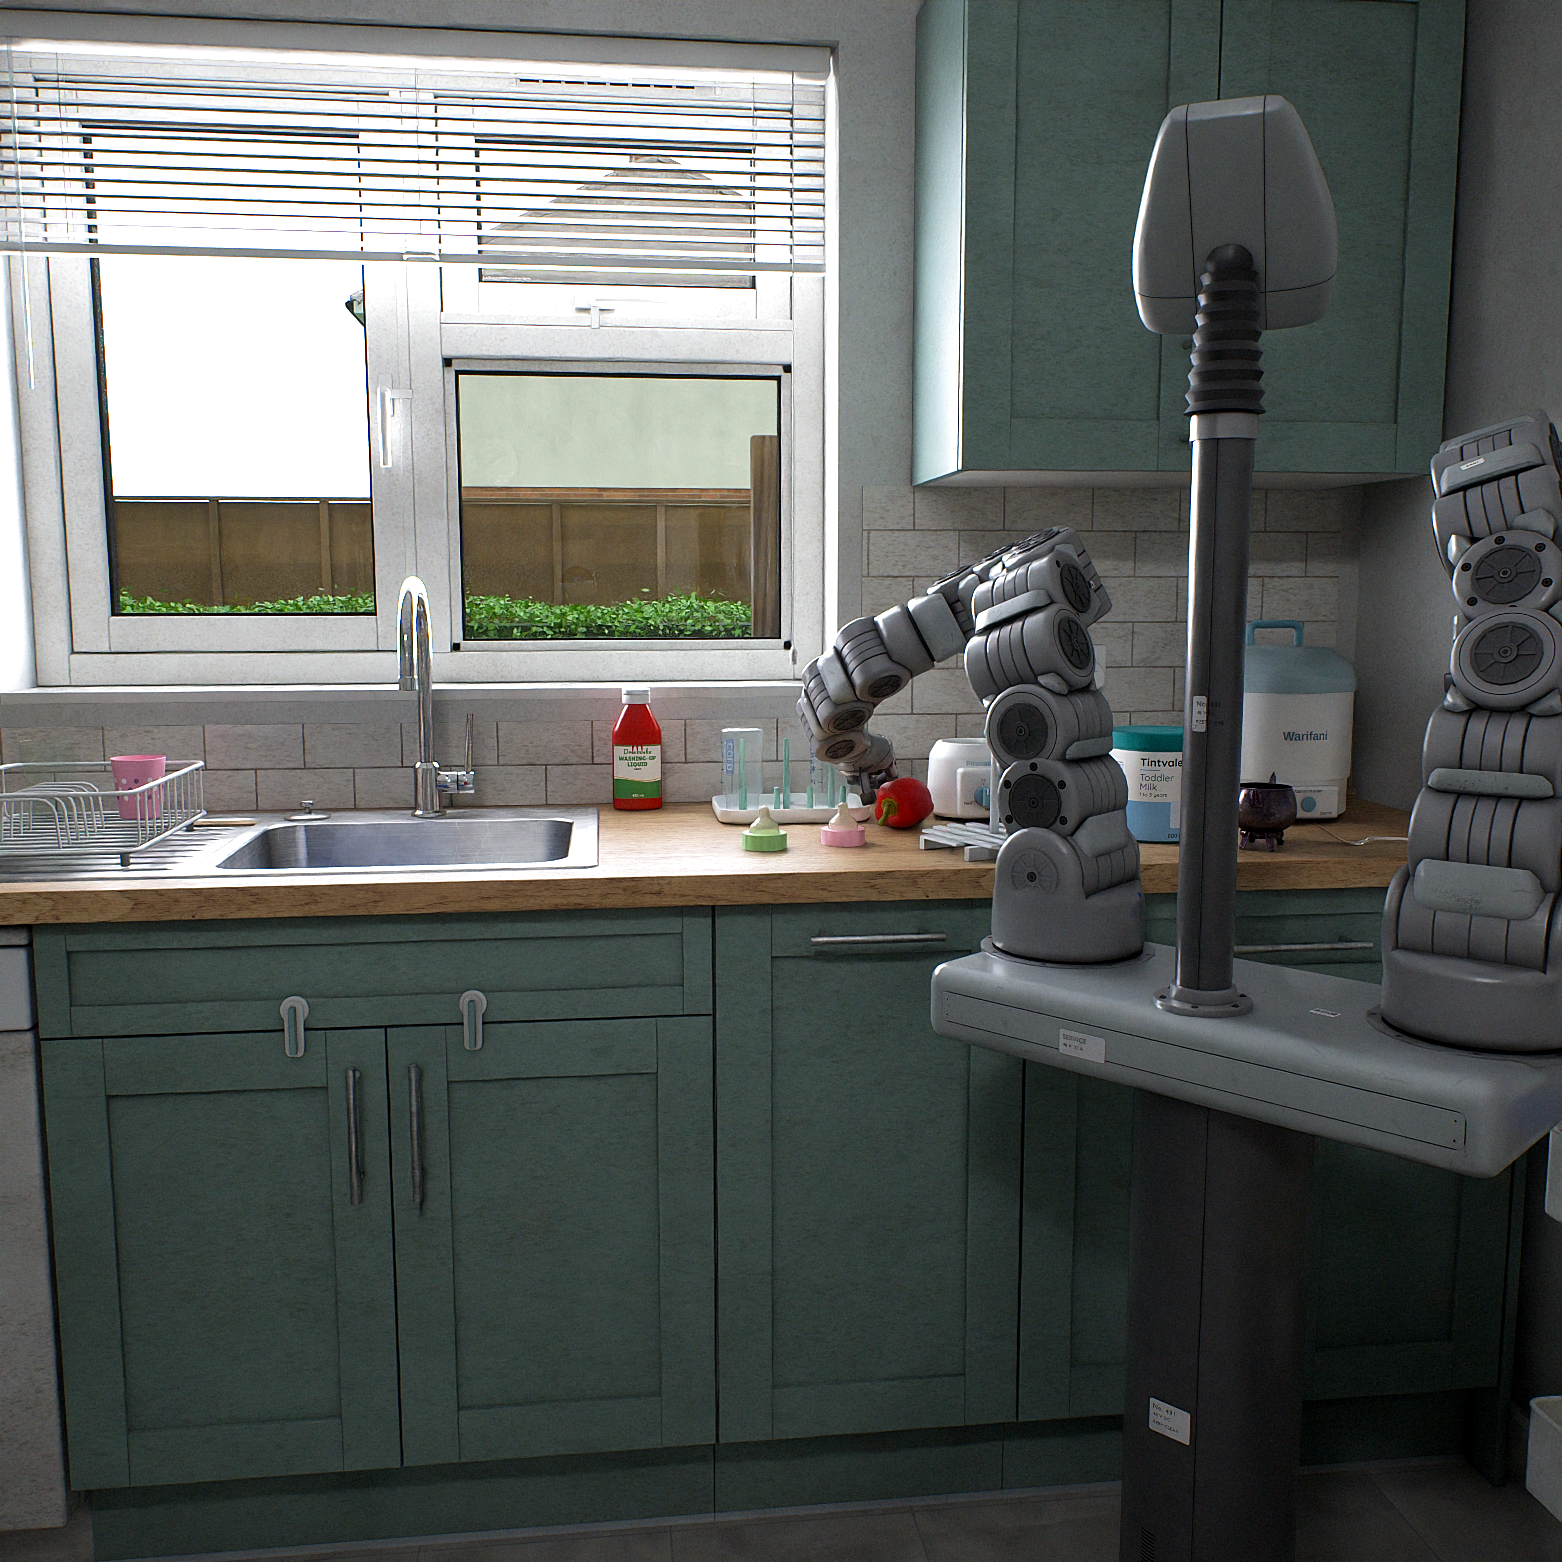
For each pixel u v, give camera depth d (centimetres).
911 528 235.7
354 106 233.0
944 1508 199.2
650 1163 183.2
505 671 246.1
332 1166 177.4
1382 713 240.3
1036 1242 190.3
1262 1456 136.7
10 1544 186.7
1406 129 205.6
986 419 202.6
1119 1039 135.2
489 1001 177.2
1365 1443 207.7
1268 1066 125.2
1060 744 149.3
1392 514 236.3
